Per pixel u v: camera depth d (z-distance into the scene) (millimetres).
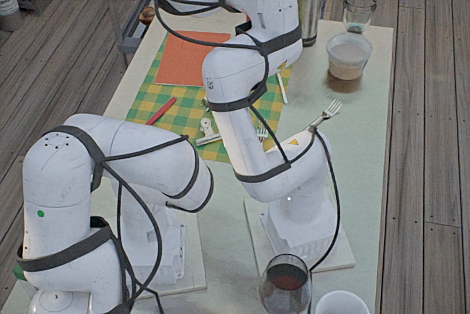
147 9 2185
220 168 1288
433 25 3012
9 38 3006
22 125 2583
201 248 1151
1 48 2952
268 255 1121
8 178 2382
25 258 696
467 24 3013
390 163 2397
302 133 956
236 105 833
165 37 1604
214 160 1303
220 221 1194
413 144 2465
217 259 1134
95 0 3219
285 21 829
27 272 699
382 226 2192
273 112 1400
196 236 1153
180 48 1564
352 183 1253
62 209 659
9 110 2649
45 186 643
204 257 1138
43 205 653
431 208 2242
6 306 1076
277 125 1372
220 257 1137
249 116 853
